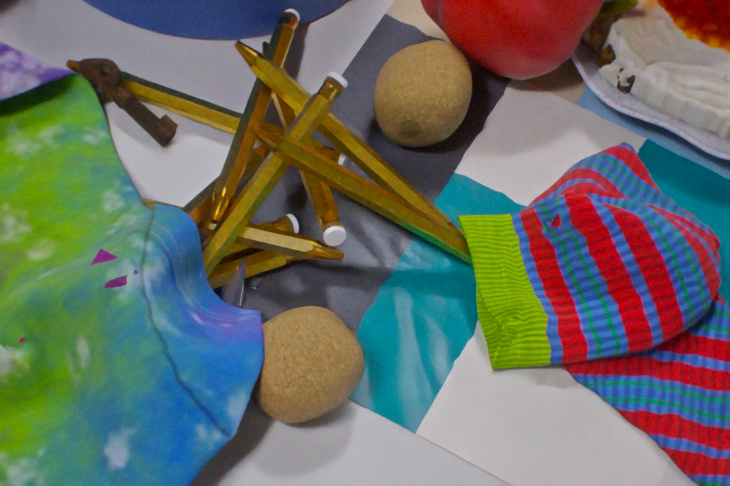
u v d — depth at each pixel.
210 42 0.819
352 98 0.809
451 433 0.719
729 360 0.752
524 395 0.734
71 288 0.680
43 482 0.683
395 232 0.771
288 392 0.684
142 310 0.670
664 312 0.736
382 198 0.734
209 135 0.789
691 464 0.720
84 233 0.731
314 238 0.731
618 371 0.741
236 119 0.781
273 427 0.712
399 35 0.834
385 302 0.750
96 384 0.679
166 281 0.693
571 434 0.726
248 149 0.751
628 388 0.735
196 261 0.711
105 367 0.673
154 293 0.681
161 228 0.695
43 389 0.700
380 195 0.734
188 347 0.673
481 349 0.743
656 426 0.727
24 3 0.818
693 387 0.742
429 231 0.741
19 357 0.689
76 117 0.782
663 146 0.816
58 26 0.813
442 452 0.715
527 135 0.810
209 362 0.673
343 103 0.807
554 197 0.763
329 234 0.721
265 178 0.729
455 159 0.797
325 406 0.692
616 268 0.732
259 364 0.683
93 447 0.682
